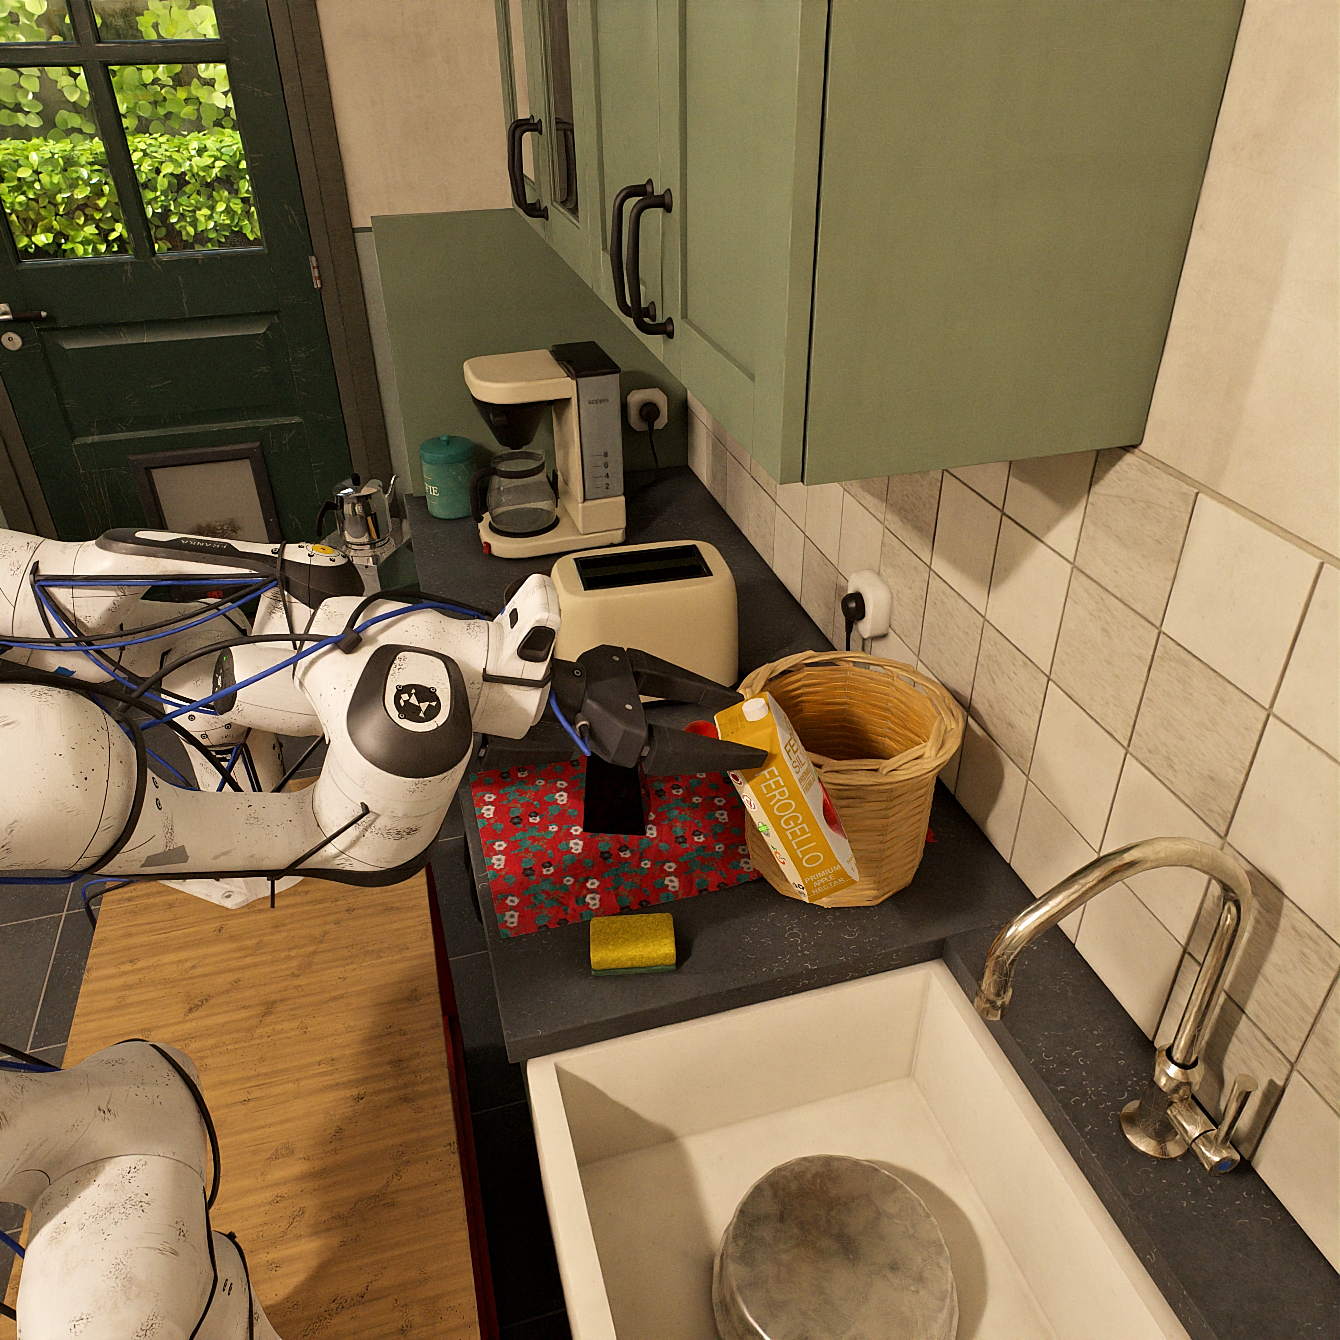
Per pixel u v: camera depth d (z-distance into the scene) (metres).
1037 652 1.135
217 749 1.334
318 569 1.104
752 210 0.839
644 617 1.462
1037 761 1.169
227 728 1.273
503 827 1.330
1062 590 1.074
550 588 0.819
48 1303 0.658
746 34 0.794
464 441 2.096
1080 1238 0.960
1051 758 1.141
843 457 0.859
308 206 3.041
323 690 0.752
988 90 0.741
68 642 1.042
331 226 3.069
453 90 2.994
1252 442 0.820
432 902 1.873
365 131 2.985
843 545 1.586
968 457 0.894
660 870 1.263
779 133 0.745
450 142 3.059
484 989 2.269
